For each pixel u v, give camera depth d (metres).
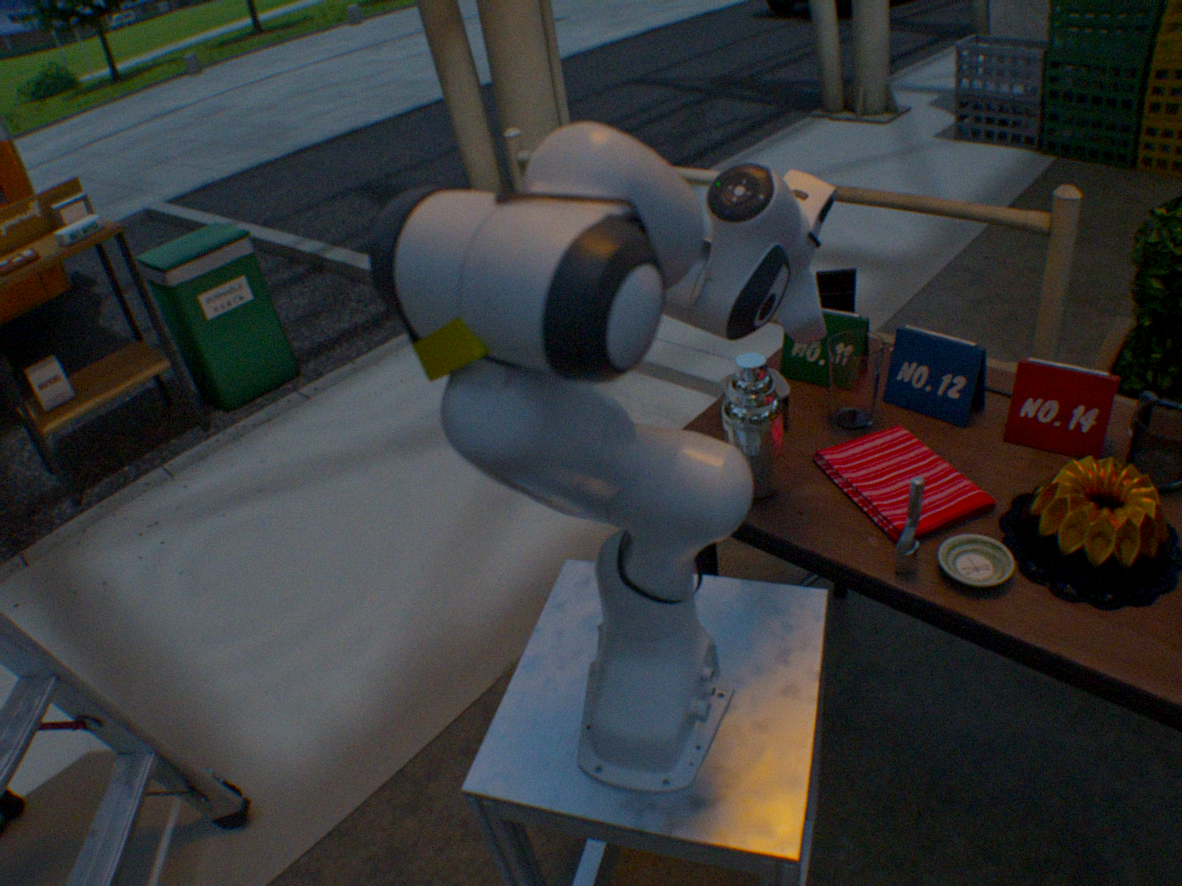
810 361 1.464
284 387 3.329
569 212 0.508
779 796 0.859
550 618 1.123
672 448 0.759
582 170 0.546
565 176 0.550
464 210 0.516
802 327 0.976
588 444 0.605
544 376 0.564
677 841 0.844
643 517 0.768
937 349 1.299
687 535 0.763
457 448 0.571
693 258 0.662
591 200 0.519
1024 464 1.206
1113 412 1.275
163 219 5.868
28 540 2.667
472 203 0.521
